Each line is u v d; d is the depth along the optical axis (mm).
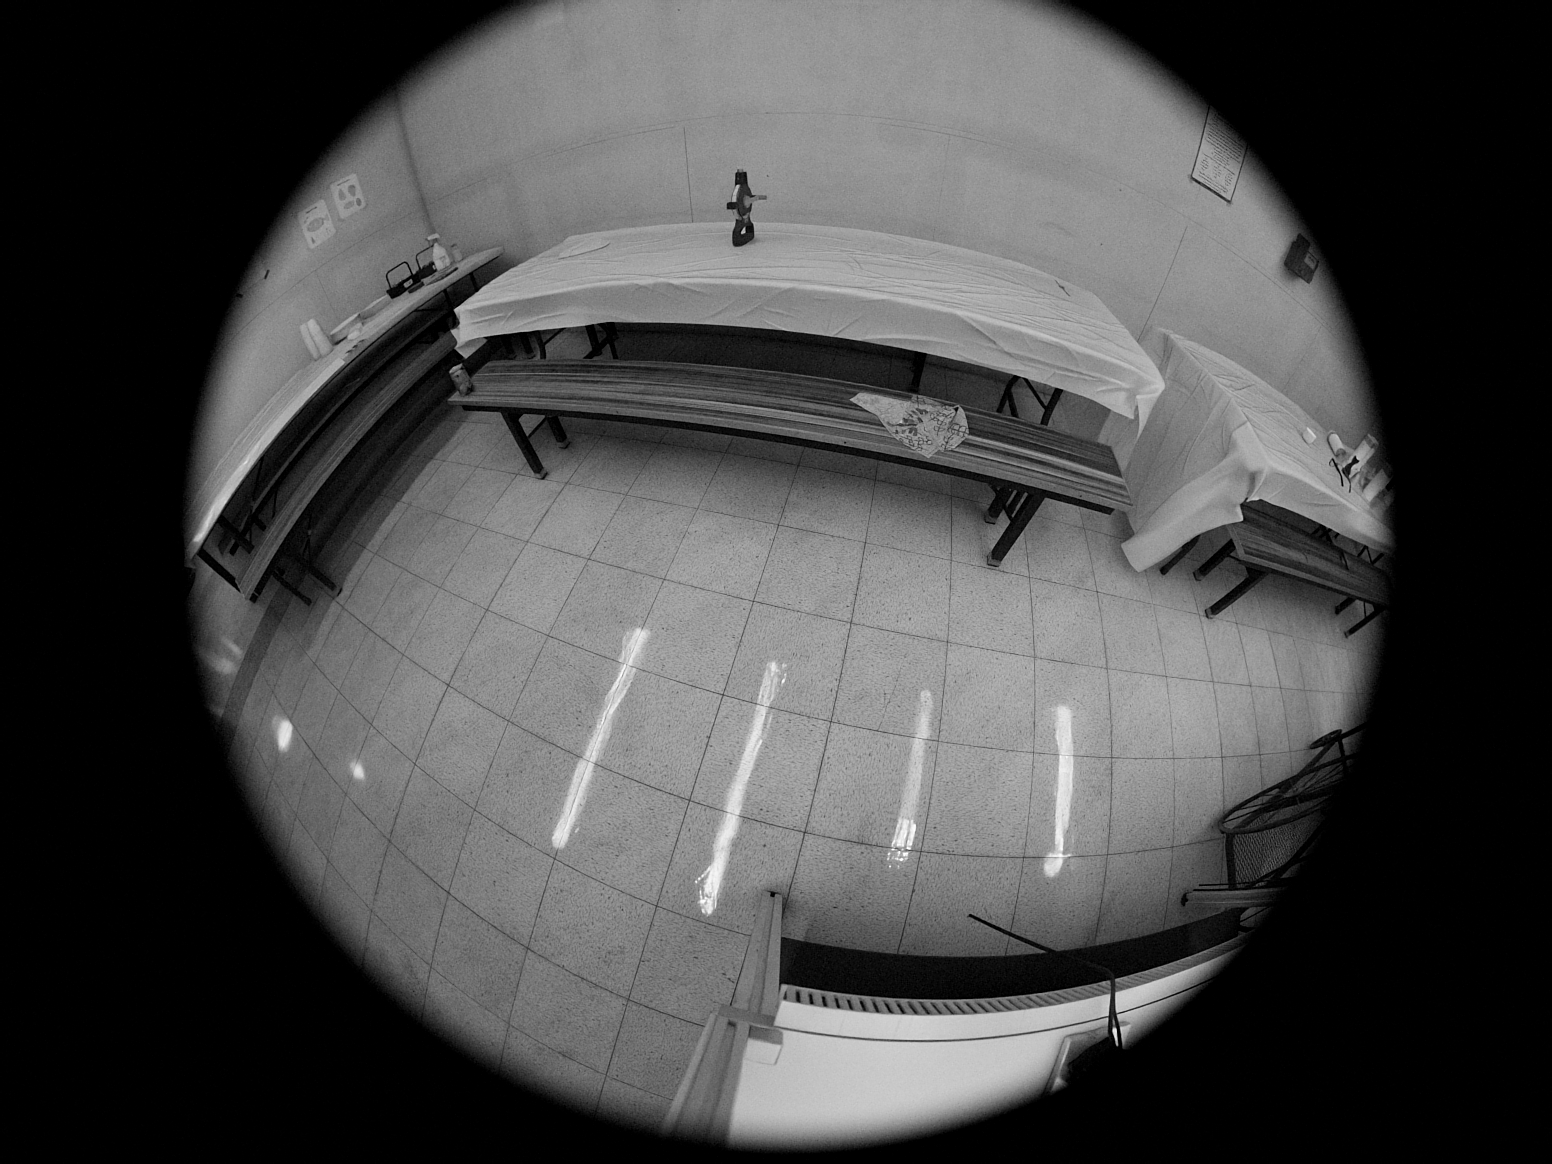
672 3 751
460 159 1357
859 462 1626
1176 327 1389
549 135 1317
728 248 1205
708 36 910
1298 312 879
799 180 1478
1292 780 588
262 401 1007
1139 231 1133
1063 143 983
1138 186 972
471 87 961
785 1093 152
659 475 1581
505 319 1172
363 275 1414
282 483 1272
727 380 1209
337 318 1358
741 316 1054
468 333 1197
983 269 1181
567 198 1649
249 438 827
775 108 1198
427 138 1171
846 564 1347
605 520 1450
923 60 885
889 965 525
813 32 865
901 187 1402
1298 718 832
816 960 539
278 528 884
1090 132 886
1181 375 1027
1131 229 1146
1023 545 1395
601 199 1655
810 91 1109
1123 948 446
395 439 1847
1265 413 845
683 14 806
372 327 1269
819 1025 204
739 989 277
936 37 779
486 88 995
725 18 830
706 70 1059
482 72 898
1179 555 1211
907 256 1190
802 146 1336
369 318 1421
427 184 1459
